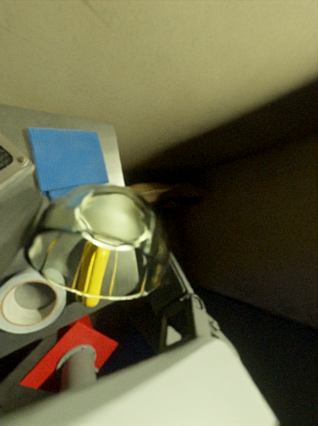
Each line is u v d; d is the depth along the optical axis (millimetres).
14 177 195
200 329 52
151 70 208
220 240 1218
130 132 410
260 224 897
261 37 166
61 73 178
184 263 1699
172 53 183
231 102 320
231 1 126
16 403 589
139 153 598
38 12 110
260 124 448
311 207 635
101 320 1005
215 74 230
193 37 162
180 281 75
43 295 215
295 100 320
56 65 165
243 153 795
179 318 68
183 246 1660
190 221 1495
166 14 133
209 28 152
